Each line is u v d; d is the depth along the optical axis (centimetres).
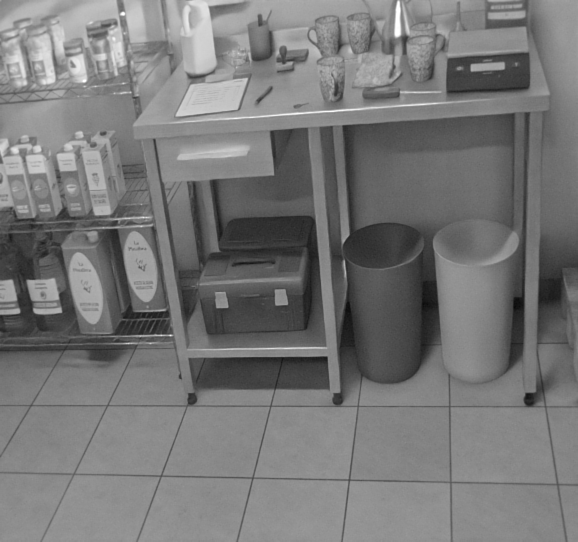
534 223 252.6
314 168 258.4
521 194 305.8
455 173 313.8
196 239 341.3
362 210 326.6
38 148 296.6
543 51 290.4
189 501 264.4
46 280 315.2
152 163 267.7
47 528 263.5
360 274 282.8
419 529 242.3
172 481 273.0
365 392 296.5
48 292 317.2
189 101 271.0
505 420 274.7
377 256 307.6
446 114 241.6
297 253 298.3
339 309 301.8
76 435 299.4
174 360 329.0
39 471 286.2
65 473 283.5
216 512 258.9
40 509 271.0
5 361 345.3
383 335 289.6
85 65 280.6
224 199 335.5
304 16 300.5
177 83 289.8
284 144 275.8
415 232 296.1
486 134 305.7
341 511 252.1
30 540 260.3
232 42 307.1
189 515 259.5
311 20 300.6
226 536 250.3
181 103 270.6
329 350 283.9
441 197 318.6
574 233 314.8
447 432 273.9
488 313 279.2
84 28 317.3
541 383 287.2
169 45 310.0
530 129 241.5
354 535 243.8
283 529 249.4
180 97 276.9
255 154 259.7
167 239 278.0
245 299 291.4
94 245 305.3
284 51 281.0
